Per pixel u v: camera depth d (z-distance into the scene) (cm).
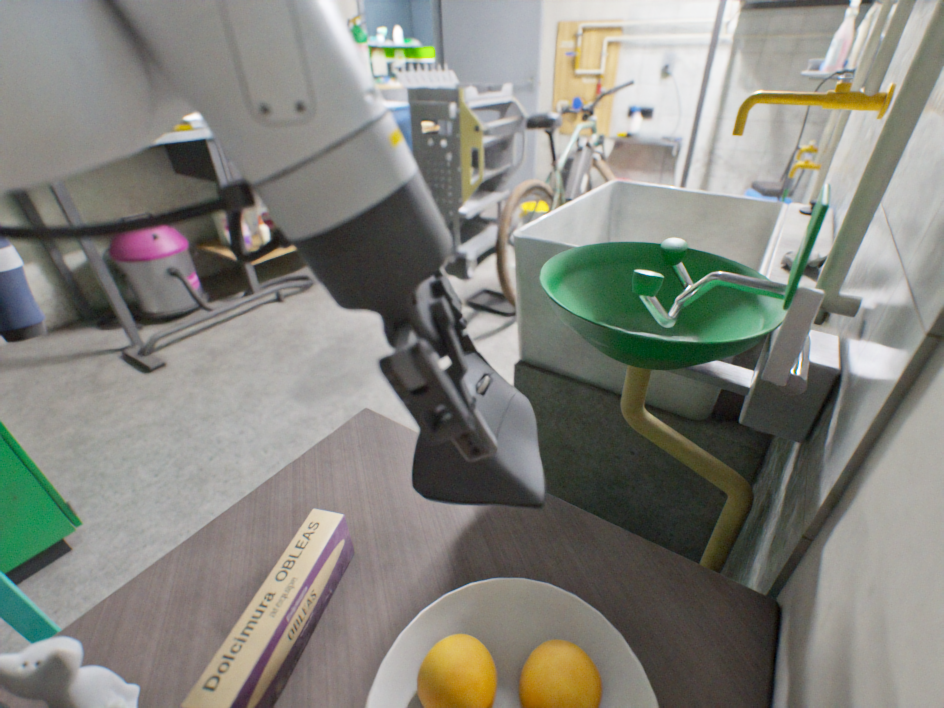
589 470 101.2
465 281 281.4
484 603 39.2
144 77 18.0
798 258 34.0
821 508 36.5
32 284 218.5
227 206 20.4
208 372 198.8
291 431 167.7
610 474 98.4
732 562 71.7
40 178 14.6
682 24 318.7
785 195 193.3
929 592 19.8
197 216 19.9
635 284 47.9
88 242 186.6
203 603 40.0
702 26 313.3
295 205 19.9
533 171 411.6
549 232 95.9
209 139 214.0
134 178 239.9
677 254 54.9
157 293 227.9
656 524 97.9
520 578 40.1
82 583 118.3
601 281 63.8
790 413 48.3
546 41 371.6
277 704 33.7
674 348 43.2
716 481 60.1
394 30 701.7
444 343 26.2
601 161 287.3
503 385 34.5
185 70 17.0
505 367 203.5
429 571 42.8
